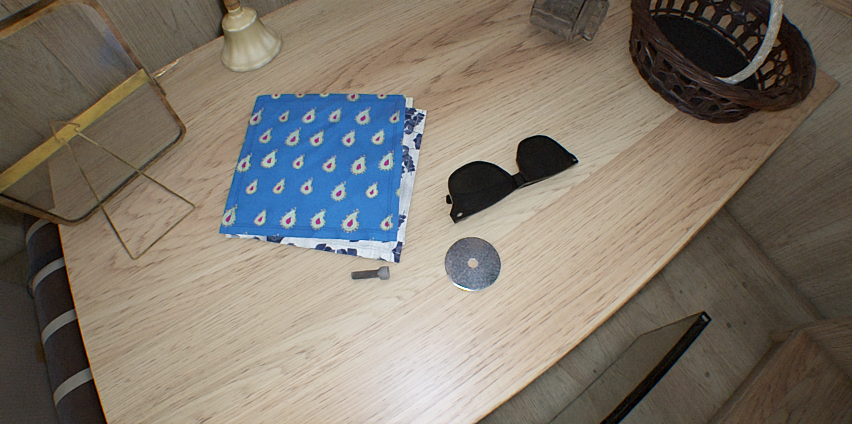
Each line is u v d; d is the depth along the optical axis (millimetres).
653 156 418
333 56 486
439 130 433
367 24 511
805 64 391
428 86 461
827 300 712
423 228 384
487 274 361
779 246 763
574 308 348
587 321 342
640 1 425
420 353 334
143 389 316
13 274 803
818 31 529
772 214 748
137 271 366
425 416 311
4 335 615
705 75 376
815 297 733
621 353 727
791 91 367
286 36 505
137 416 305
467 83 463
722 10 479
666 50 389
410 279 363
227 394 317
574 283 358
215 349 334
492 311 349
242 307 351
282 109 444
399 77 468
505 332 340
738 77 405
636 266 363
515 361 329
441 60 480
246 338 339
